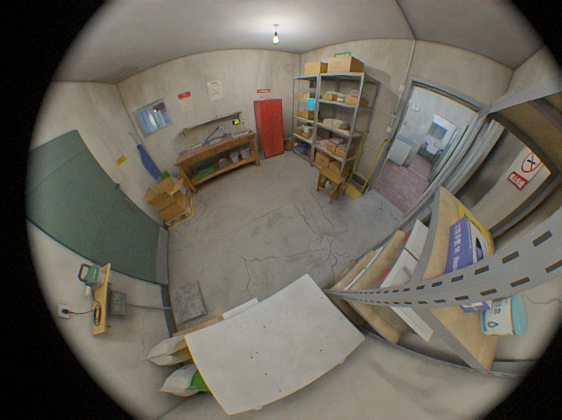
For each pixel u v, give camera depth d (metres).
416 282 0.144
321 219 1.830
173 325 0.434
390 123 1.400
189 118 1.441
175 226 1.412
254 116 2.374
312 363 0.242
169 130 1.266
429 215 0.742
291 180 2.418
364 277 0.489
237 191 2.126
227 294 0.963
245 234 1.556
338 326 0.382
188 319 0.560
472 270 0.053
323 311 0.442
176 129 1.367
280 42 1.116
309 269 1.311
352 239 1.612
